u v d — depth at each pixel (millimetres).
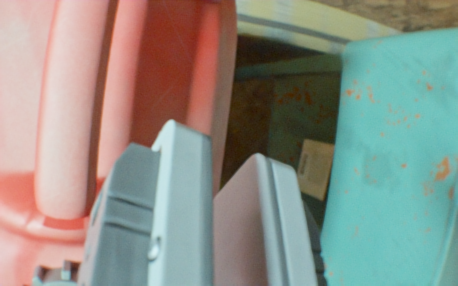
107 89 230
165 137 58
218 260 63
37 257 210
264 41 980
